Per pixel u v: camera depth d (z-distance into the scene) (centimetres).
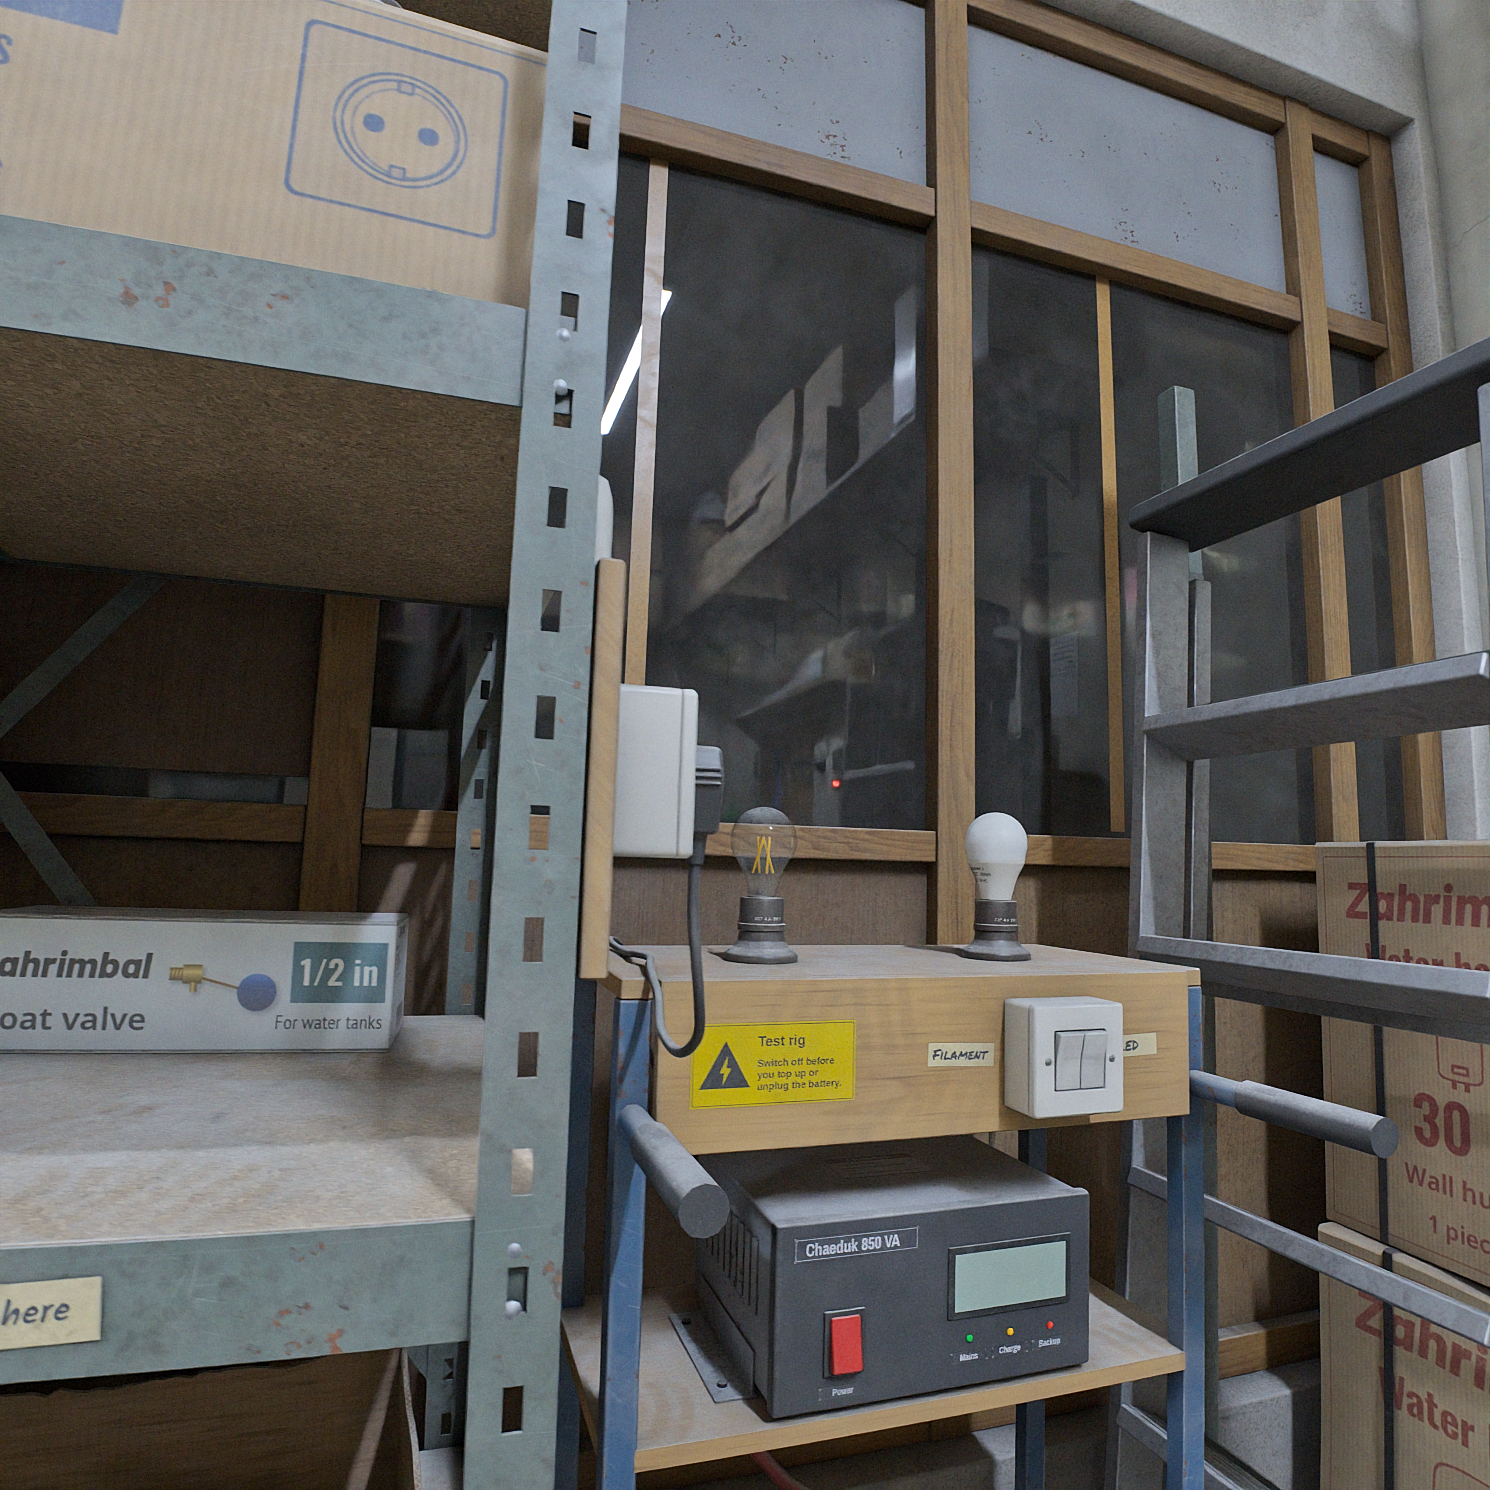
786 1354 69.3
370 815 100.2
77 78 42.7
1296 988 90.5
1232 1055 135.9
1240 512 105.6
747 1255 75.5
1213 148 155.6
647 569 115.9
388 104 48.1
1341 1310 116.9
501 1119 41.0
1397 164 165.4
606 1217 68.1
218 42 45.2
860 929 119.4
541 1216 41.1
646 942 110.6
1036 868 128.6
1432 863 111.9
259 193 45.3
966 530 127.4
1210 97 153.9
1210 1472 87.3
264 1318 37.6
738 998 70.1
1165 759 110.2
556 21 47.4
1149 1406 100.4
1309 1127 70.9
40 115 42.0
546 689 43.6
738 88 127.4
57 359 48.1
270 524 73.2
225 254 41.6
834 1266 71.3
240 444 58.5
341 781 99.3
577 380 45.7
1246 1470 99.9
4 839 91.3
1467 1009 73.8
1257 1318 132.6
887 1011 73.8
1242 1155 134.6
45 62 42.3
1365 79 158.7
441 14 76.7
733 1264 78.5
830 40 133.1
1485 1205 102.6
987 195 138.9
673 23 125.3
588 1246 104.8
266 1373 74.0
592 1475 99.8
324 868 97.8
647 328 119.4
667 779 47.7
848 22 134.5
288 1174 44.8
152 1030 69.3
